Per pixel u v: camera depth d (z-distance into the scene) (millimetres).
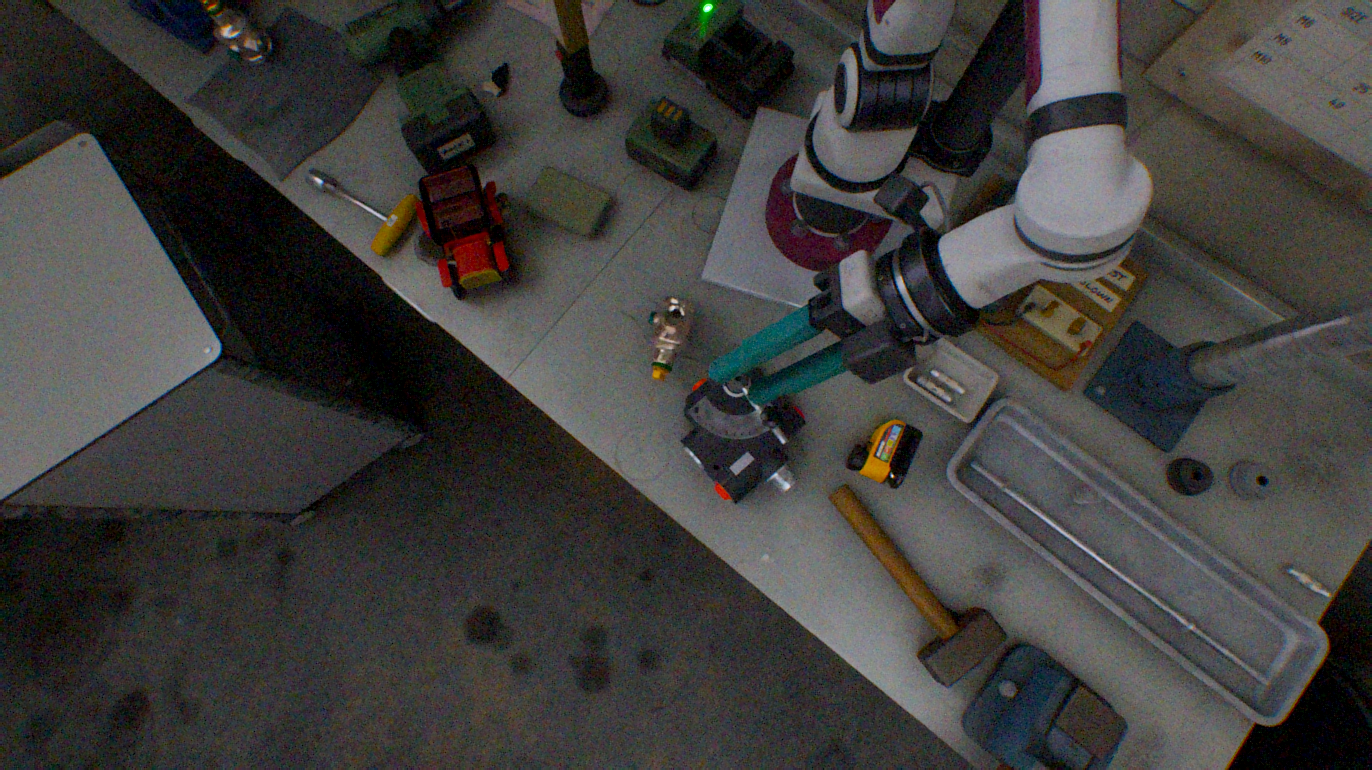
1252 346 717
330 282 1935
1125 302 922
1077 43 340
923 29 563
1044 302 913
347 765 1679
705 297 954
